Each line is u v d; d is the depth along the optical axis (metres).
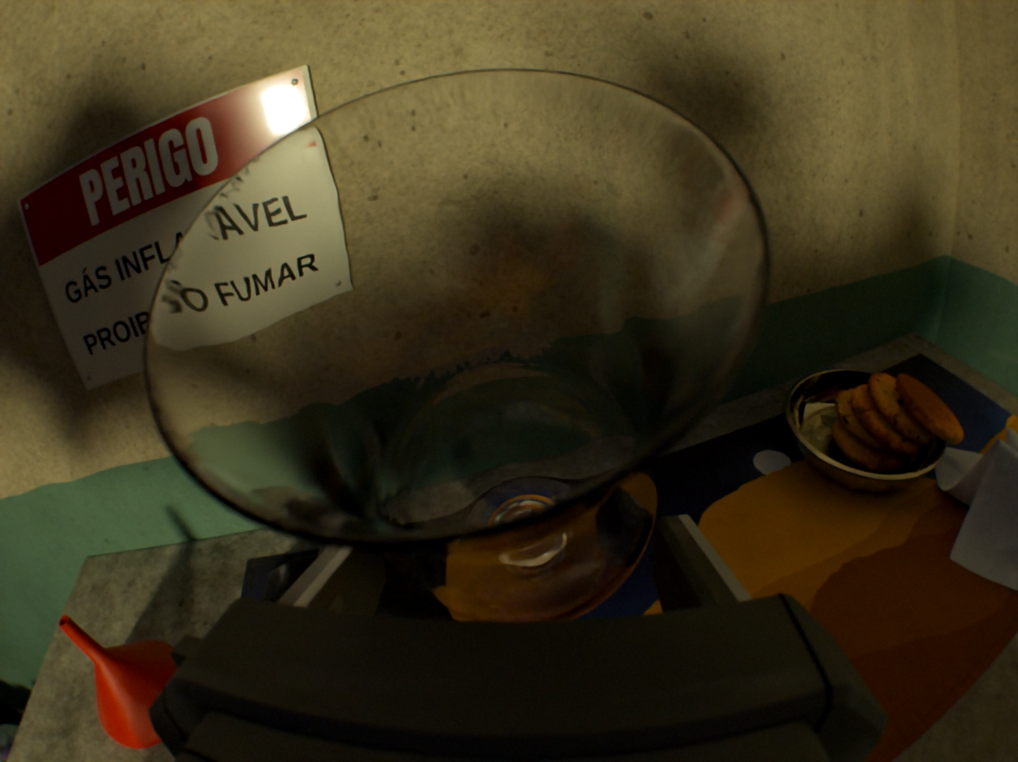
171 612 0.375
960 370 0.496
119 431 0.393
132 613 0.369
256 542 0.464
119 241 0.315
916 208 0.505
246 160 0.322
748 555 0.364
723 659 0.052
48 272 0.301
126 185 0.298
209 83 0.289
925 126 0.448
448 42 0.324
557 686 0.052
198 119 0.295
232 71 0.290
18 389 0.337
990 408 0.414
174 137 0.295
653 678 0.051
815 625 0.058
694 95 0.383
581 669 0.055
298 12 0.283
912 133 0.449
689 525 0.118
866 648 0.252
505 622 0.066
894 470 0.377
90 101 0.257
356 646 0.060
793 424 0.434
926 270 0.563
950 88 0.427
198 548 0.458
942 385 0.480
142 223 0.316
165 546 0.462
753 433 0.497
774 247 0.476
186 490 0.442
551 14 0.328
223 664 0.052
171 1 0.243
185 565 0.435
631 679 0.052
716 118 0.398
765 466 0.450
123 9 0.230
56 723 0.233
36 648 0.501
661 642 0.058
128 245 0.320
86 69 0.242
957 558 0.276
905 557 0.304
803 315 0.529
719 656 0.053
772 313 0.515
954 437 0.325
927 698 0.195
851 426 0.413
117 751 0.227
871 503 0.368
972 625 0.222
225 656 0.054
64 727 0.232
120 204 0.303
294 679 0.052
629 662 0.055
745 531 0.387
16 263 0.288
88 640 0.244
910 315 0.594
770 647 0.052
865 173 0.461
